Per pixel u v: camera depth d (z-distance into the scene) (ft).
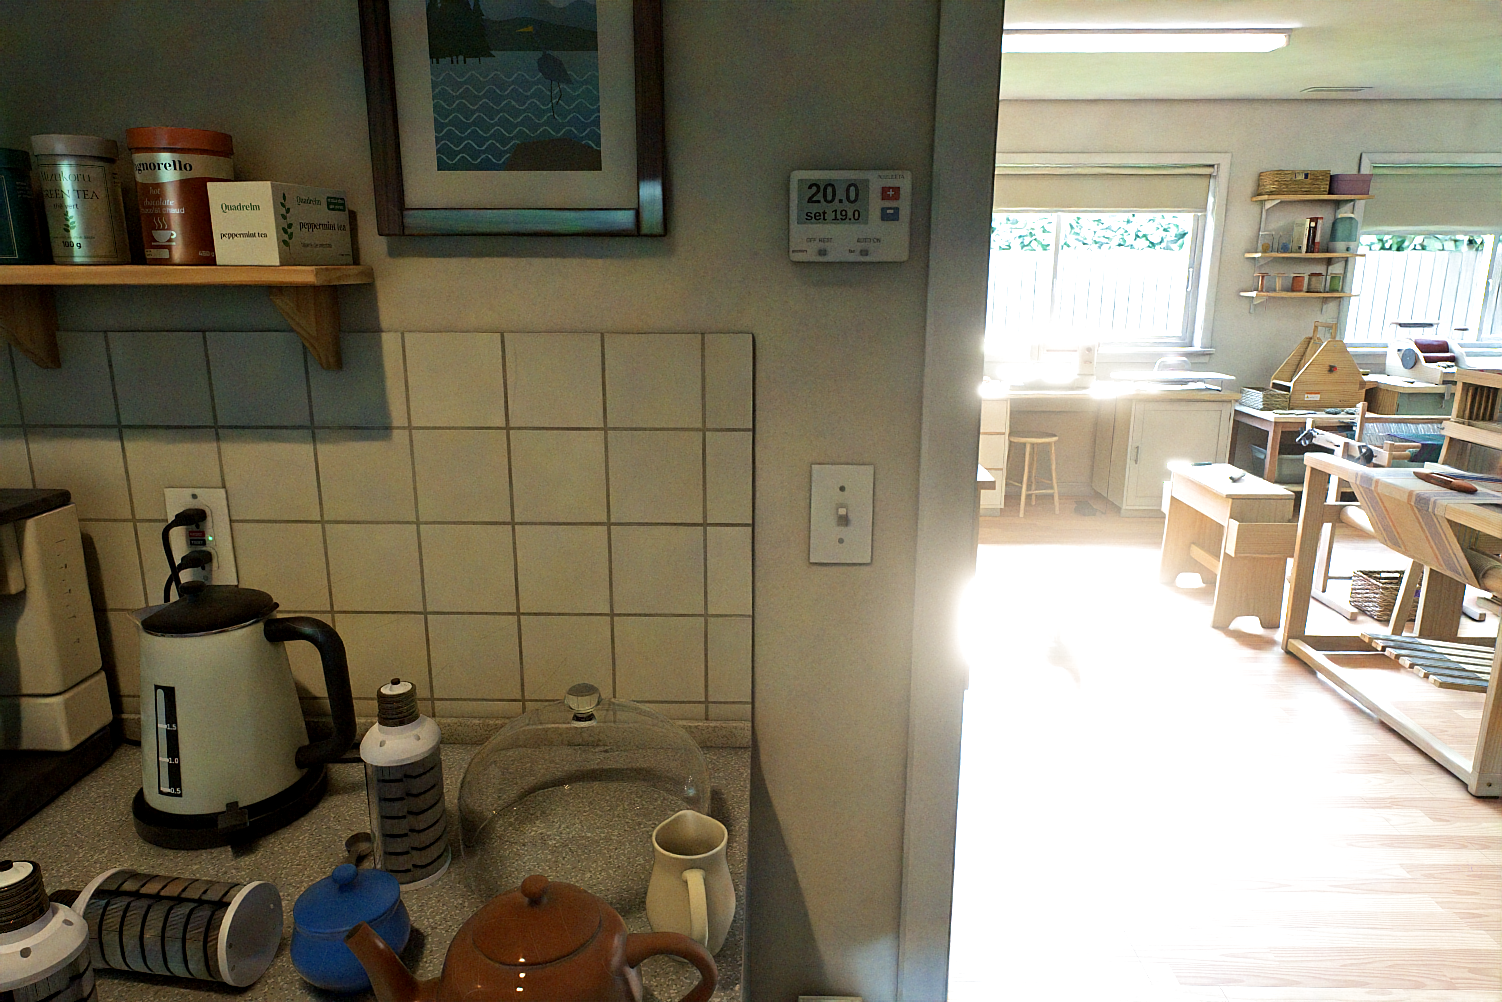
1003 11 3.197
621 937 2.205
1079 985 6.754
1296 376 18.990
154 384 3.524
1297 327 20.055
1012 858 8.191
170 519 3.628
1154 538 17.705
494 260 3.420
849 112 3.280
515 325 3.472
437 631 3.727
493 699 3.790
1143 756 9.888
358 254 3.425
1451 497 9.657
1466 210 19.596
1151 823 8.707
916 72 3.246
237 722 3.130
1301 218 19.548
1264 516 12.996
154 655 3.062
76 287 3.473
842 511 3.546
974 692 11.351
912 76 3.250
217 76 3.296
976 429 3.497
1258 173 19.364
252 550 3.666
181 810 3.118
